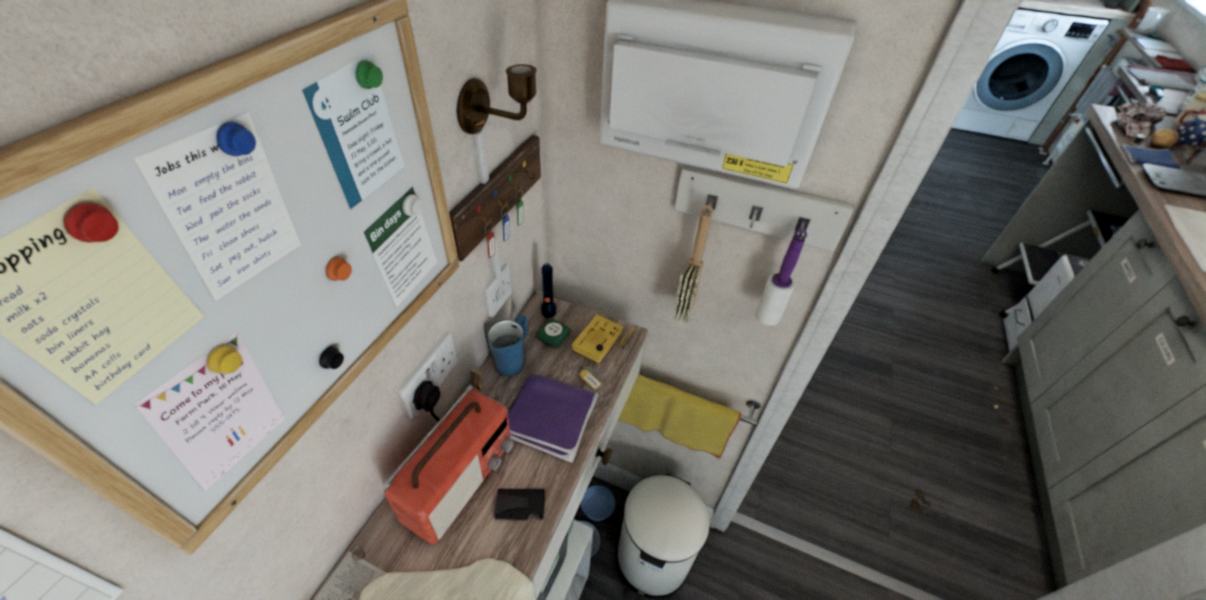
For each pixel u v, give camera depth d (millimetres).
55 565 444
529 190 1098
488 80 833
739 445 1487
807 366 1167
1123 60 3104
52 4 341
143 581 532
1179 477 1356
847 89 785
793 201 919
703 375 1355
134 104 385
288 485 688
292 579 756
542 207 1189
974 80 704
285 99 501
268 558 695
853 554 1793
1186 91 2384
